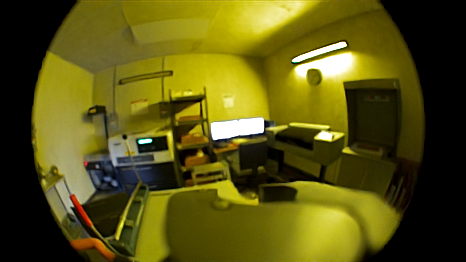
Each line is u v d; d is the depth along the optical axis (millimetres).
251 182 2334
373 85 573
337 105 1463
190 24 1397
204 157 2237
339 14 748
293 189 56
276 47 2386
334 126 1564
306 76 1910
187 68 2517
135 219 381
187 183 2148
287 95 2535
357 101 1086
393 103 496
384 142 681
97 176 1654
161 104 2307
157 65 2286
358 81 741
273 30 1699
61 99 653
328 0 595
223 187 807
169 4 883
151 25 1150
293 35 1770
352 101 1052
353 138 1143
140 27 1090
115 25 791
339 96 1398
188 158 2173
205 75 2662
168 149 1765
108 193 1608
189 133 2605
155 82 2323
